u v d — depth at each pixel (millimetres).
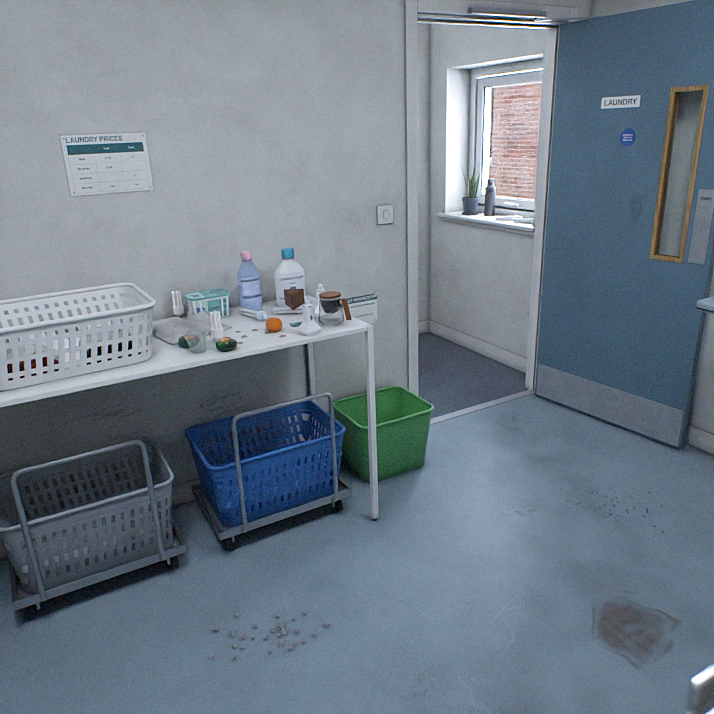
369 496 2860
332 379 3083
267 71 2504
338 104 2690
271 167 2625
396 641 2050
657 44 2771
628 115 2951
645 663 1931
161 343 2271
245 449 2820
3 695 1907
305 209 2754
